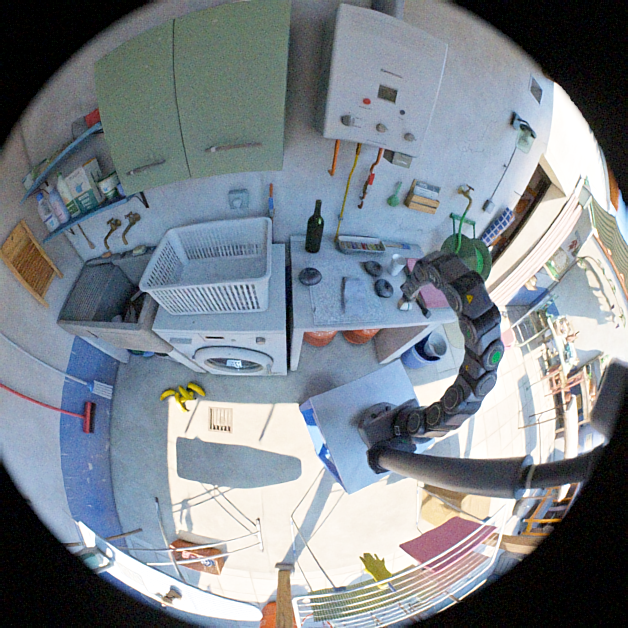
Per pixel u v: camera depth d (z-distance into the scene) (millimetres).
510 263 1320
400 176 723
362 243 1015
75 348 783
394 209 889
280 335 766
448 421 247
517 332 1780
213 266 887
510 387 1330
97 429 787
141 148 322
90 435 679
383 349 1466
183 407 1207
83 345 878
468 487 96
